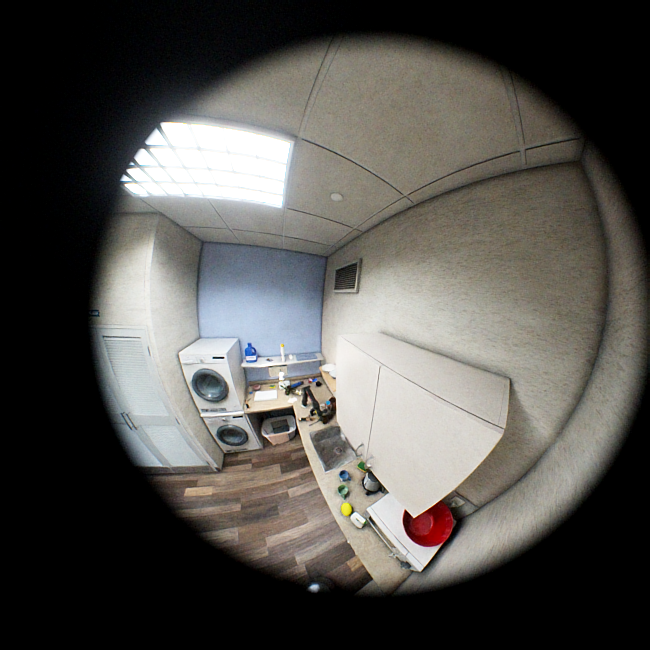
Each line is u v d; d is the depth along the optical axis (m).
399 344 0.719
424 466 0.267
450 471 0.203
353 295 1.300
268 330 1.679
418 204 0.675
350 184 0.559
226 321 1.280
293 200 0.657
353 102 0.141
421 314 0.699
